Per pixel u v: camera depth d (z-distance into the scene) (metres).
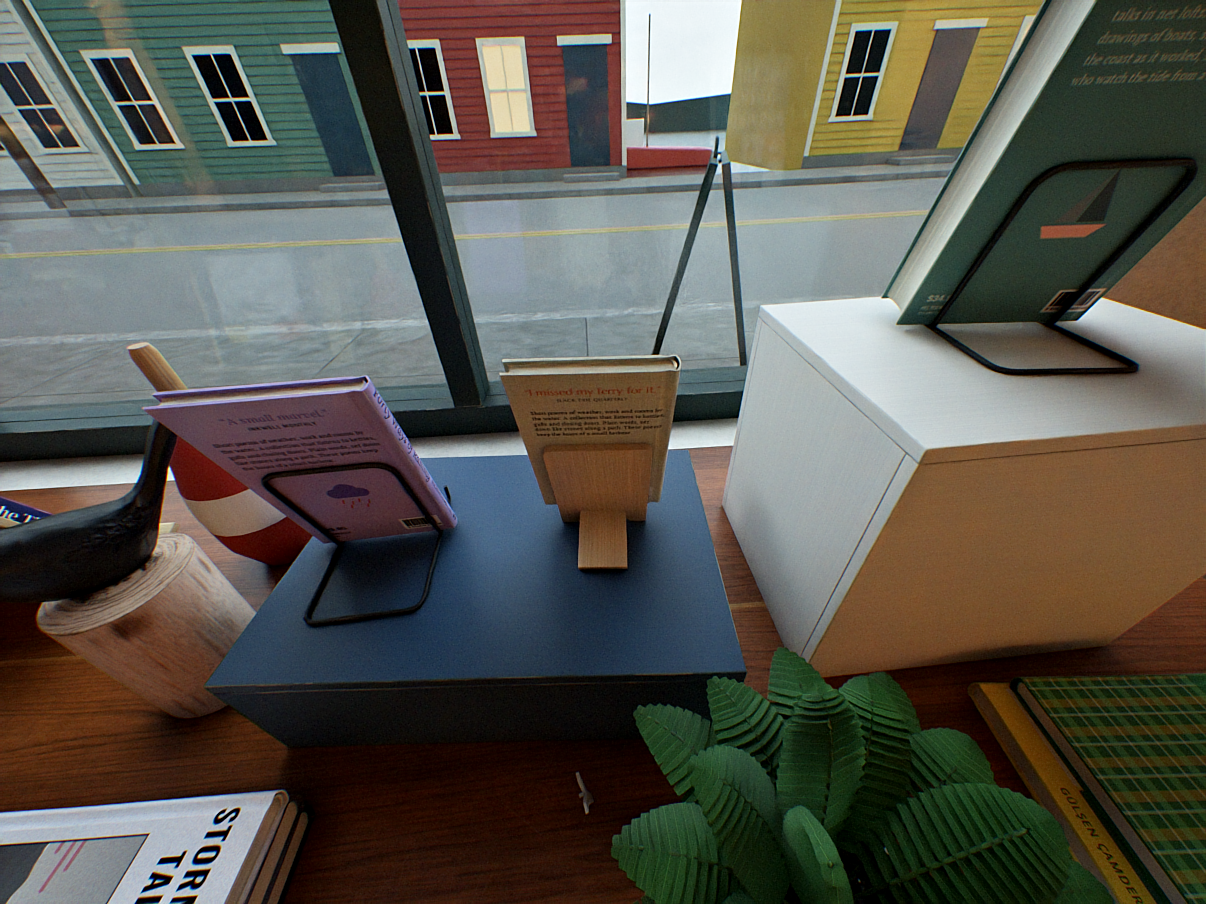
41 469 0.765
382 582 0.390
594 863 0.331
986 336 0.365
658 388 0.281
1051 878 0.174
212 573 0.407
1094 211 0.300
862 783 0.227
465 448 0.772
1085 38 0.230
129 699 0.443
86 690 0.451
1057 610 0.388
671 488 0.477
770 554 0.475
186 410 0.266
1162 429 0.254
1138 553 0.340
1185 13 0.221
